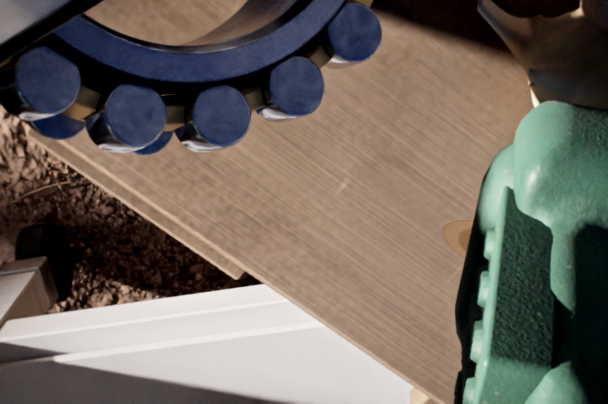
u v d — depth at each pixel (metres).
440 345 0.374
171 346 0.762
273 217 0.362
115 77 0.236
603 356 0.093
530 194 0.107
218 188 0.360
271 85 0.250
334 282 0.368
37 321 0.805
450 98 0.341
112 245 0.987
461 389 0.108
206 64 0.239
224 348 0.759
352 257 0.364
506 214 0.107
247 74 0.244
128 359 0.769
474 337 0.095
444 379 0.378
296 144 0.351
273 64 0.247
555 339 0.092
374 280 0.367
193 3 0.337
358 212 0.358
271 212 0.361
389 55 0.338
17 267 0.905
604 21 0.290
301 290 0.371
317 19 0.251
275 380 0.765
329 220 0.360
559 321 0.094
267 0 0.267
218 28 0.273
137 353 0.767
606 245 0.106
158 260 0.988
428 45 0.335
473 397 0.091
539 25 0.314
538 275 0.099
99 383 0.779
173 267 0.989
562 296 0.096
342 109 0.346
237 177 0.357
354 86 0.342
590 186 0.105
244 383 0.768
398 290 0.367
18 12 0.189
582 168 0.106
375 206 0.357
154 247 0.984
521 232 0.105
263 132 0.351
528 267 0.100
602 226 0.106
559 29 0.306
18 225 0.988
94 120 0.235
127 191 0.407
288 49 0.248
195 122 0.241
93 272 0.999
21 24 0.190
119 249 0.988
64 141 0.360
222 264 0.414
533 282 0.098
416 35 0.335
